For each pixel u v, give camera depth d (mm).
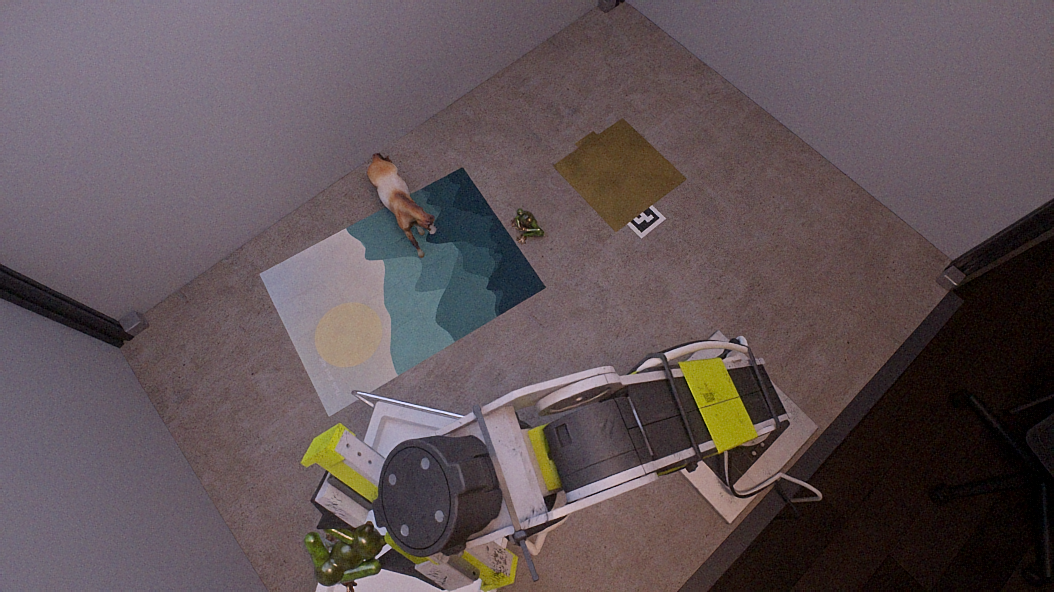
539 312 1001
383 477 330
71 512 583
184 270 991
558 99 1180
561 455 333
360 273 1028
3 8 555
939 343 1908
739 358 505
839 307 1006
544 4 1148
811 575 1638
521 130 1150
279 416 931
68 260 815
